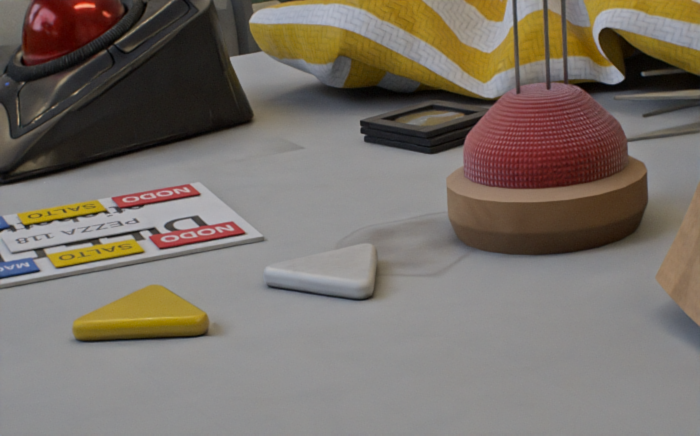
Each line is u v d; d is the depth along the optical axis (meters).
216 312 0.598
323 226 0.679
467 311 0.578
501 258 0.625
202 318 0.577
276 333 0.574
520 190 0.625
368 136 0.791
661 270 0.556
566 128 0.629
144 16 0.829
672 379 0.511
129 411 0.524
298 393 0.525
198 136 0.830
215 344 0.570
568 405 0.500
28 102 0.805
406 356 0.546
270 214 0.701
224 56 0.837
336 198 0.714
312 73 0.868
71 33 0.820
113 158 0.805
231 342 0.570
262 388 0.532
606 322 0.558
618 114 0.800
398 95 0.872
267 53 0.900
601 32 0.807
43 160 0.785
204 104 0.830
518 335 0.554
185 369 0.552
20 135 0.789
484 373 0.527
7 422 0.524
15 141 0.787
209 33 0.830
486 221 0.628
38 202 0.747
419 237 0.656
